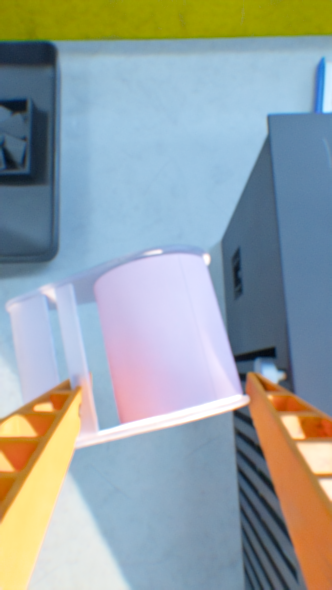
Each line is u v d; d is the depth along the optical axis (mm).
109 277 138
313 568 80
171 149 357
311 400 150
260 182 203
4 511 73
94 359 319
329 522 72
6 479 83
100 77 370
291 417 113
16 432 113
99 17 353
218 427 310
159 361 125
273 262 184
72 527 295
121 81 370
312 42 382
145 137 359
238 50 379
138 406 126
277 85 372
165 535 295
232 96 369
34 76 365
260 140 360
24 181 343
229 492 301
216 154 357
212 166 354
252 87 371
